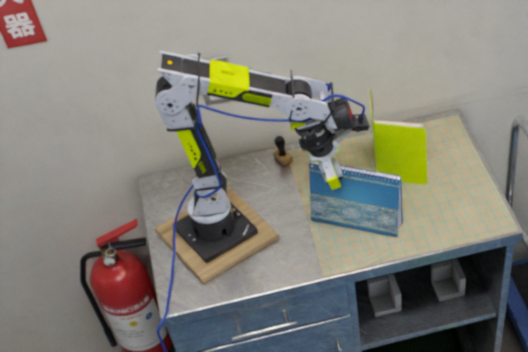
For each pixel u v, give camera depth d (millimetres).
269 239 1972
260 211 2043
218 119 2061
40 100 1880
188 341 1978
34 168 2013
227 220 1925
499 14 2062
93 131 1983
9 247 2177
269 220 2025
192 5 1812
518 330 2657
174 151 2097
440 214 2031
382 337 2274
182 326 1930
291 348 2116
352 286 2030
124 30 1810
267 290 1901
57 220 2155
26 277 2273
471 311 2322
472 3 2015
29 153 1977
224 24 1869
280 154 2120
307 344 2123
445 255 1977
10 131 1917
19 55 1783
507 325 2854
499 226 2007
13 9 1700
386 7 1956
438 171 2116
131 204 2186
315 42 1973
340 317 2081
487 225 2009
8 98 1852
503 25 2091
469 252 1994
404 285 2378
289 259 1954
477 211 2036
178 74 1600
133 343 2353
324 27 1949
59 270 2289
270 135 2146
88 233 2219
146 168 2111
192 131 1708
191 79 1608
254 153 2162
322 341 2131
